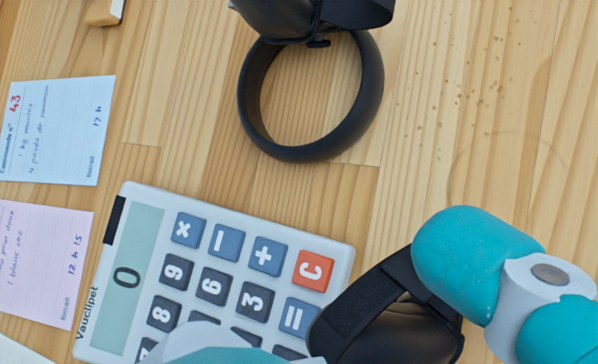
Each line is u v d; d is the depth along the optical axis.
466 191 0.328
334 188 0.367
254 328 0.356
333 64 0.384
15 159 0.518
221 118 0.420
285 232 0.359
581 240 0.296
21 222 0.499
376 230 0.348
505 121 0.325
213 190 0.411
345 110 0.374
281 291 0.352
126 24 0.486
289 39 0.349
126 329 0.395
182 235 0.387
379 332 0.223
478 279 0.112
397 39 0.366
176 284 0.382
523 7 0.332
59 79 0.511
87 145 0.478
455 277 0.116
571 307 0.099
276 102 0.400
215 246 0.374
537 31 0.326
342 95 0.377
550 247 0.302
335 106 0.378
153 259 0.398
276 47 0.399
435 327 0.260
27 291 0.479
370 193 0.355
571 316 0.097
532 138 0.316
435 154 0.340
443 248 0.119
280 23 0.325
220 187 0.409
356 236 0.354
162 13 0.468
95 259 0.452
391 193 0.348
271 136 0.397
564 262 0.112
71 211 0.472
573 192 0.302
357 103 0.342
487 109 0.331
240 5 0.316
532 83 0.322
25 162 0.511
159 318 0.383
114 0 0.477
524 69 0.325
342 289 0.340
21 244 0.493
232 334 0.071
